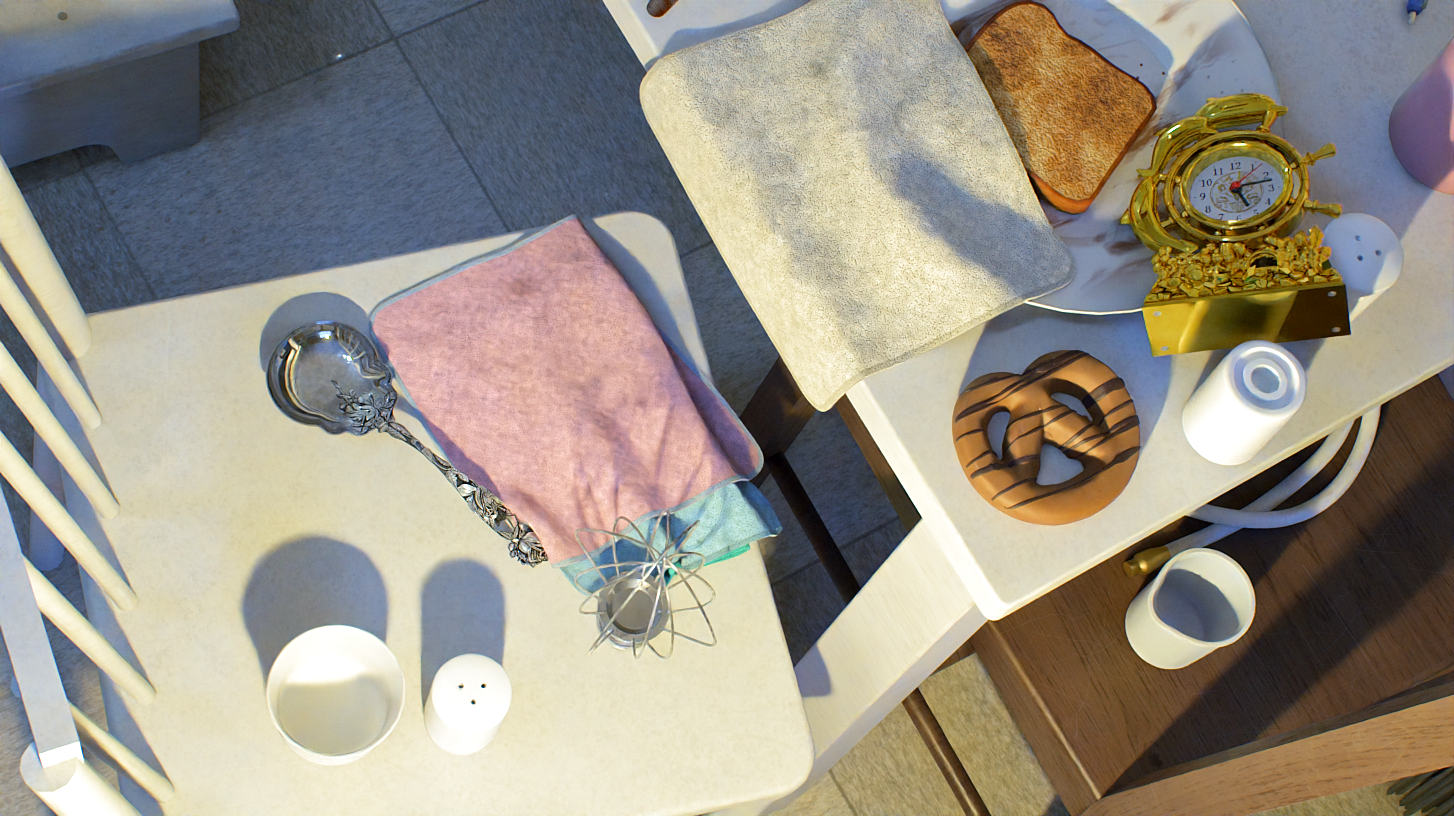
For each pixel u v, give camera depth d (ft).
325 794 5.082
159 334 5.365
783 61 4.776
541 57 7.486
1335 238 4.619
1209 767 4.862
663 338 5.569
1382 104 5.030
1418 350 4.839
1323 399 4.759
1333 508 5.776
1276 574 5.686
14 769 6.437
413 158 7.283
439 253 5.562
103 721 6.525
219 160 7.159
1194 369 4.727
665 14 4.777
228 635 5.160
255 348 5.396
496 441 5.407
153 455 5.266
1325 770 4.462
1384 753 4.258
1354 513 5.782
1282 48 5.031
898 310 4.633
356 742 5.107
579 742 5.225
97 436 5.257
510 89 7.427
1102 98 4.834
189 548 5.209
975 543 4.509
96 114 6.744
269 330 5.417
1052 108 4.804
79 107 6.667
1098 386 4.613
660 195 7.399
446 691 4.968
